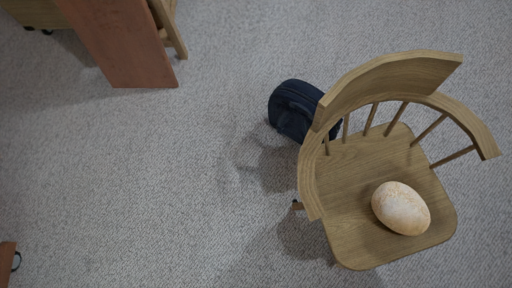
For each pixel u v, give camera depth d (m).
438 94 0.999
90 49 1.603
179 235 1.631
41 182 1.745
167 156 1.745
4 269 1.471
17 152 1.799
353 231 1.139
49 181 1.744
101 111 1.837
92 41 1.556
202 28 1.945
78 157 1.771
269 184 1.675
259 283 1.551
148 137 1.779
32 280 1.611
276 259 1.576
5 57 1.969
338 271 1.546
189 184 1.698
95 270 1.608
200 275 1.575
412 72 0.901
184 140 1.763
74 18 1.440
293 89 1.344
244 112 1.787
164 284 1.573
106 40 1.548
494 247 1.535
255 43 1.898
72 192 1.720
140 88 1.862
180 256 1.604
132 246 1.629
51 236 1.664
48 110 1.857
